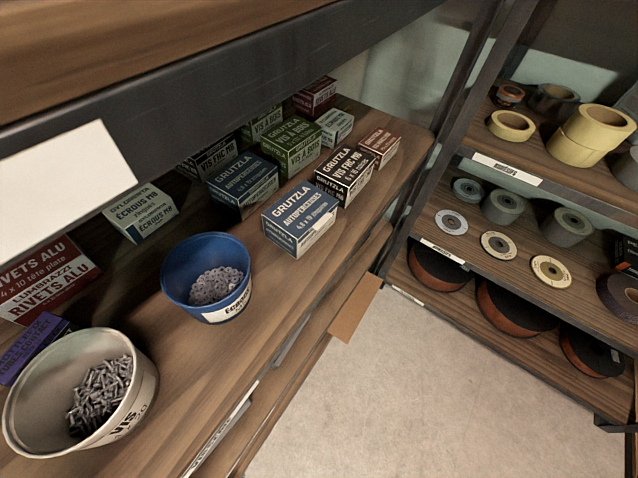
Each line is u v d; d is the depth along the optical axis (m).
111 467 0.293
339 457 0.991
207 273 0.430
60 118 0.065
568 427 1.089
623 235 0.982
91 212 0.081
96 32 0.063
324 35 0.129
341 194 0.510
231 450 0.600
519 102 0.837
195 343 0.372
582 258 0.970
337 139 0.636
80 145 0.070
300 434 1.024
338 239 0.490
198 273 0.420
